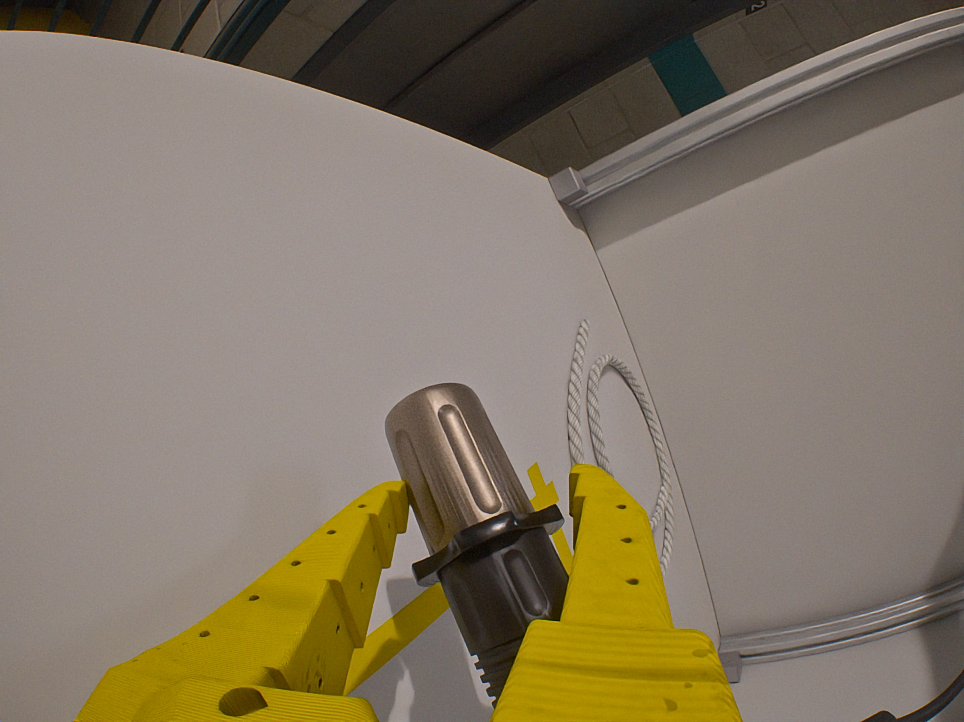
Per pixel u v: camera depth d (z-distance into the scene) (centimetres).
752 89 34.3
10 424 7.1
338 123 20.3
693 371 45.0
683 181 42.3
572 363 32.2
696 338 44.4
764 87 33.7
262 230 15.0
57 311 8.7
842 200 34.1
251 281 14.0
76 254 9.4
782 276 38.7
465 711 14.4
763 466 42.1
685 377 45.6
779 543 41.8
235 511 11.2
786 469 40.8
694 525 47.0
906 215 30.7
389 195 21.8
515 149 191.1
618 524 7.1
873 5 99.2
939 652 24.4
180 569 9.3
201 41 95.2
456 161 29.0
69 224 9.3
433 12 110.5
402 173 23.4
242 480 11.7
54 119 9.2
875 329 34.3
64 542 7.3
